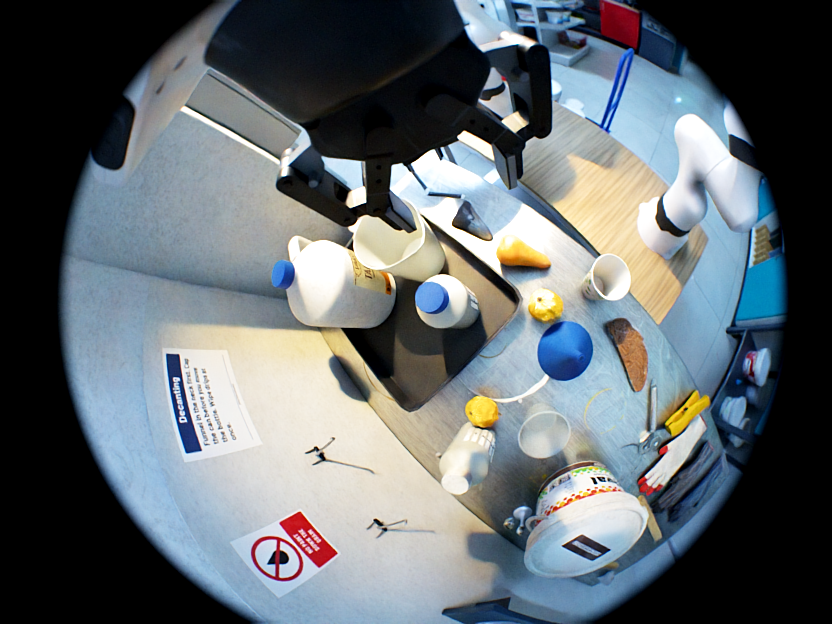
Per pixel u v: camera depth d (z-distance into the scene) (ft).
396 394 1.611
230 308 1.367
